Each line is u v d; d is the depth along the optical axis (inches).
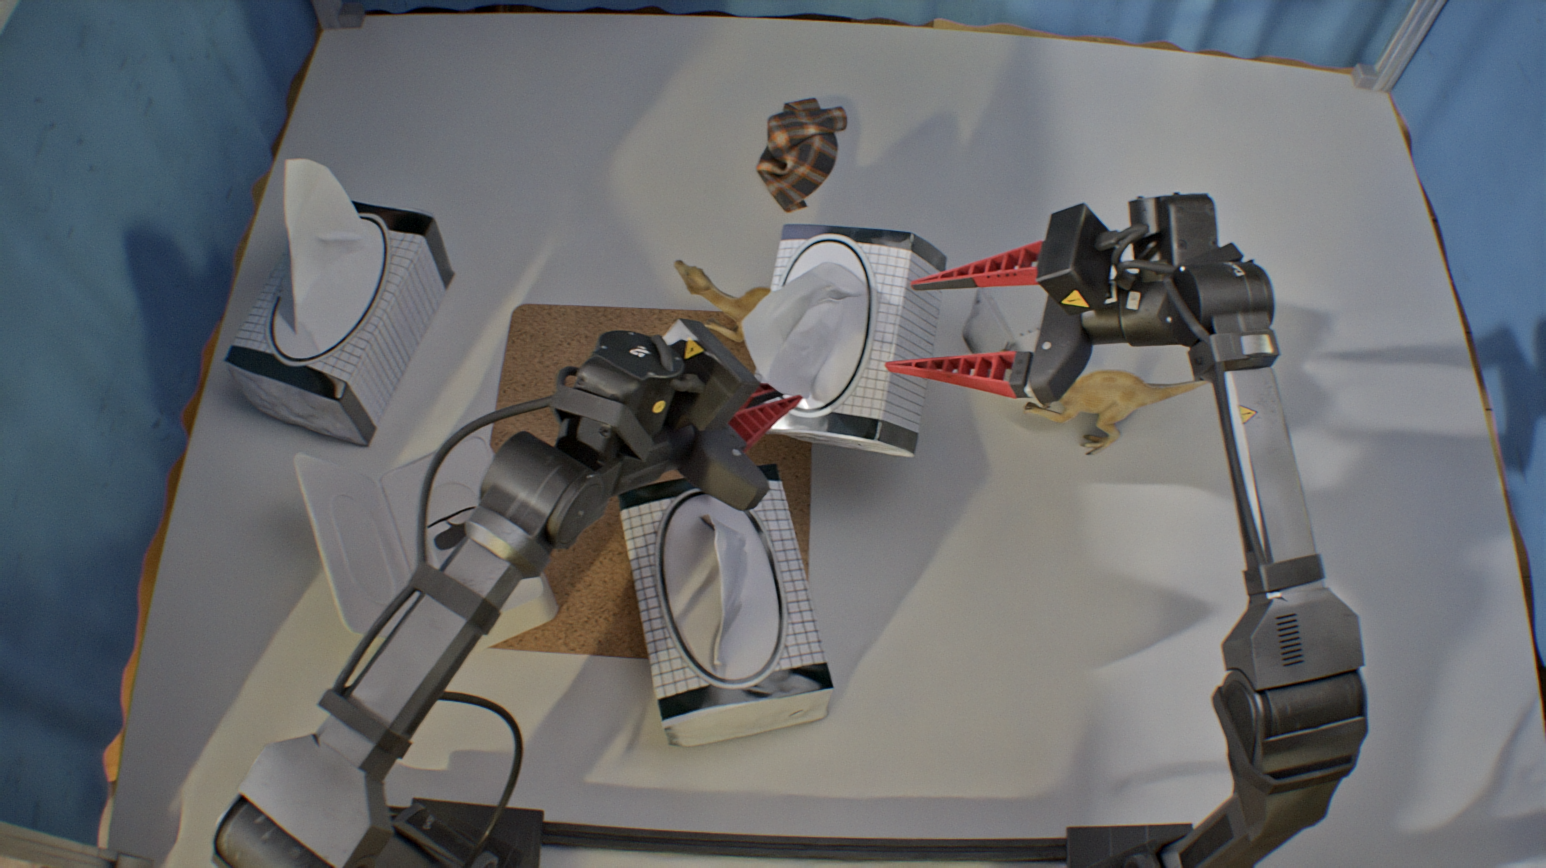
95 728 38.63
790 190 53.32
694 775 41.04
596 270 51.17
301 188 41.26
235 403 47.47
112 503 40.84
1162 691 42.93
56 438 36.47
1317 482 47.35
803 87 56.71
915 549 45.49
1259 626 25.60
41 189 34.35
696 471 31.81
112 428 40.82
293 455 46.43
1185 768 41.49
